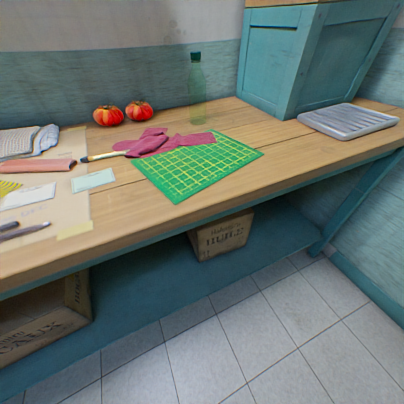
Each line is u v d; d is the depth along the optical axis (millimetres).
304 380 868
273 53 632
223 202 410
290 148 548
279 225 1202
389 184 847
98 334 819
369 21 576
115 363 923
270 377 874
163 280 974
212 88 832
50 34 557
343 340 965
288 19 551
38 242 341
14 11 512
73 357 771
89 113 706
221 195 415
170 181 447
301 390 847
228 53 770
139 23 612
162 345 964
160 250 1098
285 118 672
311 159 505
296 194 1357
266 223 1216
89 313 846
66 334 810
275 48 620
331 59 602
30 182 463
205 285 951
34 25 537
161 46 668
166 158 519
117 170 491
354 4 520
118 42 619
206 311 1066
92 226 362
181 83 768
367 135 588
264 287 1150
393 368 898
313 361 911
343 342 960
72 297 755
